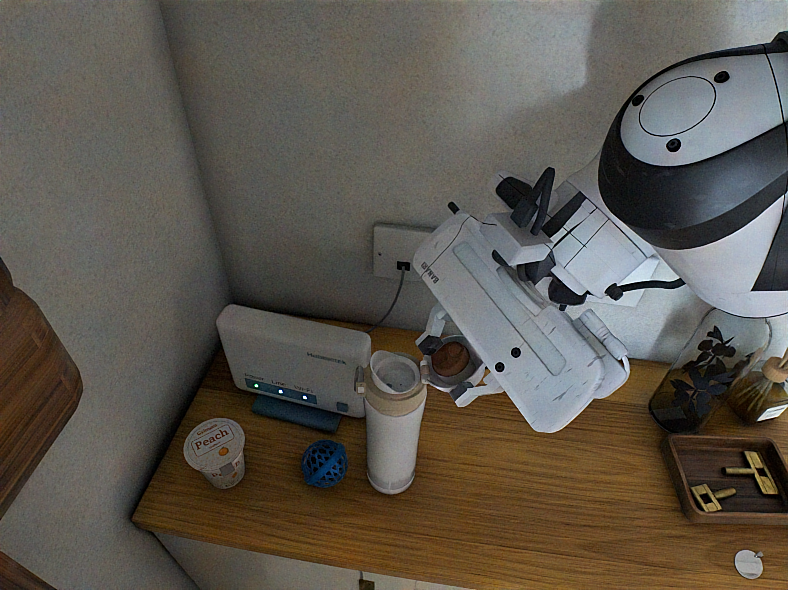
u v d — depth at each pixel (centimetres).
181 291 62.8
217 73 54.2
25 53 34.8
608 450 62.8
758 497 57.6
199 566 66.5
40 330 11.9
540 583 50.8
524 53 48.3
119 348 51.3
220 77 54.5
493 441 63.4
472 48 48.7
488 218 32.0
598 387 35.9
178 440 61.9
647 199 23.0
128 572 57.0
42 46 36.2
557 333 36.9
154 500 56.0
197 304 67.6
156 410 60.0
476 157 56.7
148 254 54.5
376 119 55.4
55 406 12.6
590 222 34.2
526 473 60.2
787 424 66.1
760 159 19.6
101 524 51.0
